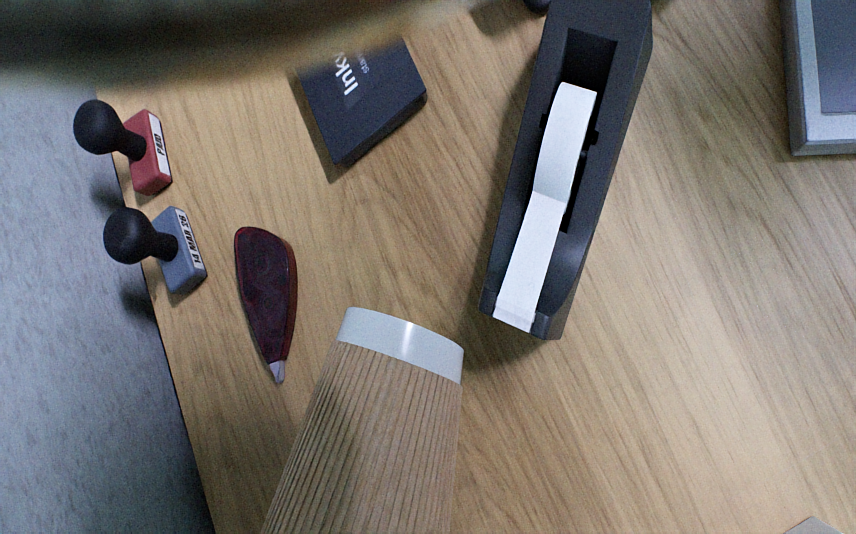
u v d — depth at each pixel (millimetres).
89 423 315
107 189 416
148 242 321
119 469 322
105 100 410
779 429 274
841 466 265
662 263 297
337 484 236
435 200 334
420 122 343
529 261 259
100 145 332
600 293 304
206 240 373
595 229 282
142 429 353
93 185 402
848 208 277
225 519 346
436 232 332
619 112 265
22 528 252
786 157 287
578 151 253
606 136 268
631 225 303
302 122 364
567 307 273
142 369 375
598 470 293
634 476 289
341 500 233
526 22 332
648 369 293
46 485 273
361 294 340
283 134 367
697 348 288
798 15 276
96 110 328
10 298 296
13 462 261
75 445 300
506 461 306
